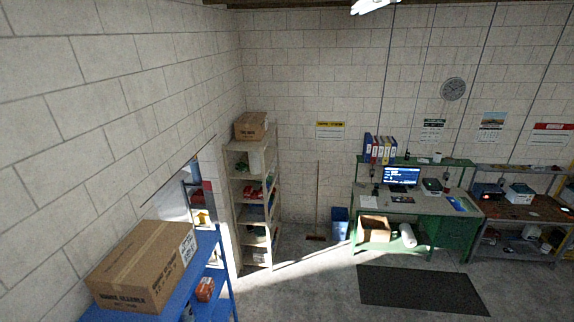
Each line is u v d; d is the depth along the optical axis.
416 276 3.443
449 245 3.483
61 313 1.092
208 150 2.587
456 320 2.932
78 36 1.120
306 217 4.369
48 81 1.006
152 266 1.150
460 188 3.716
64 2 1.055
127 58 1.403
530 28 2.795
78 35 1.120
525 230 3.780
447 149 3.529
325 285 3.359
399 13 2.873
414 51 3.028
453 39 2.926
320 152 3.777
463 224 3.301
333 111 3.473
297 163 3.907
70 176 1.109
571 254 3.552
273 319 2.975
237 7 2.748
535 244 3.703
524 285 3.313
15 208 0.913
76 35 1.111
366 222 4.041
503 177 3.621
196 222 3.286
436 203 3.410
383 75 3.190
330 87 3.332
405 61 3.088
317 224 4.408
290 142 3.759
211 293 1.609
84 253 1.189
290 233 4.224
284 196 4.221
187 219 4.578
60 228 1.074
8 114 0.882
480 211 3.249
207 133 2.414
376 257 3.755
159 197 5.199
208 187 2.804
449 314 2.995
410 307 3.071
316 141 3.704
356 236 3.902
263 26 3.095
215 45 2.516
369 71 3.187
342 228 3.908
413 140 3.527
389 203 3.426
